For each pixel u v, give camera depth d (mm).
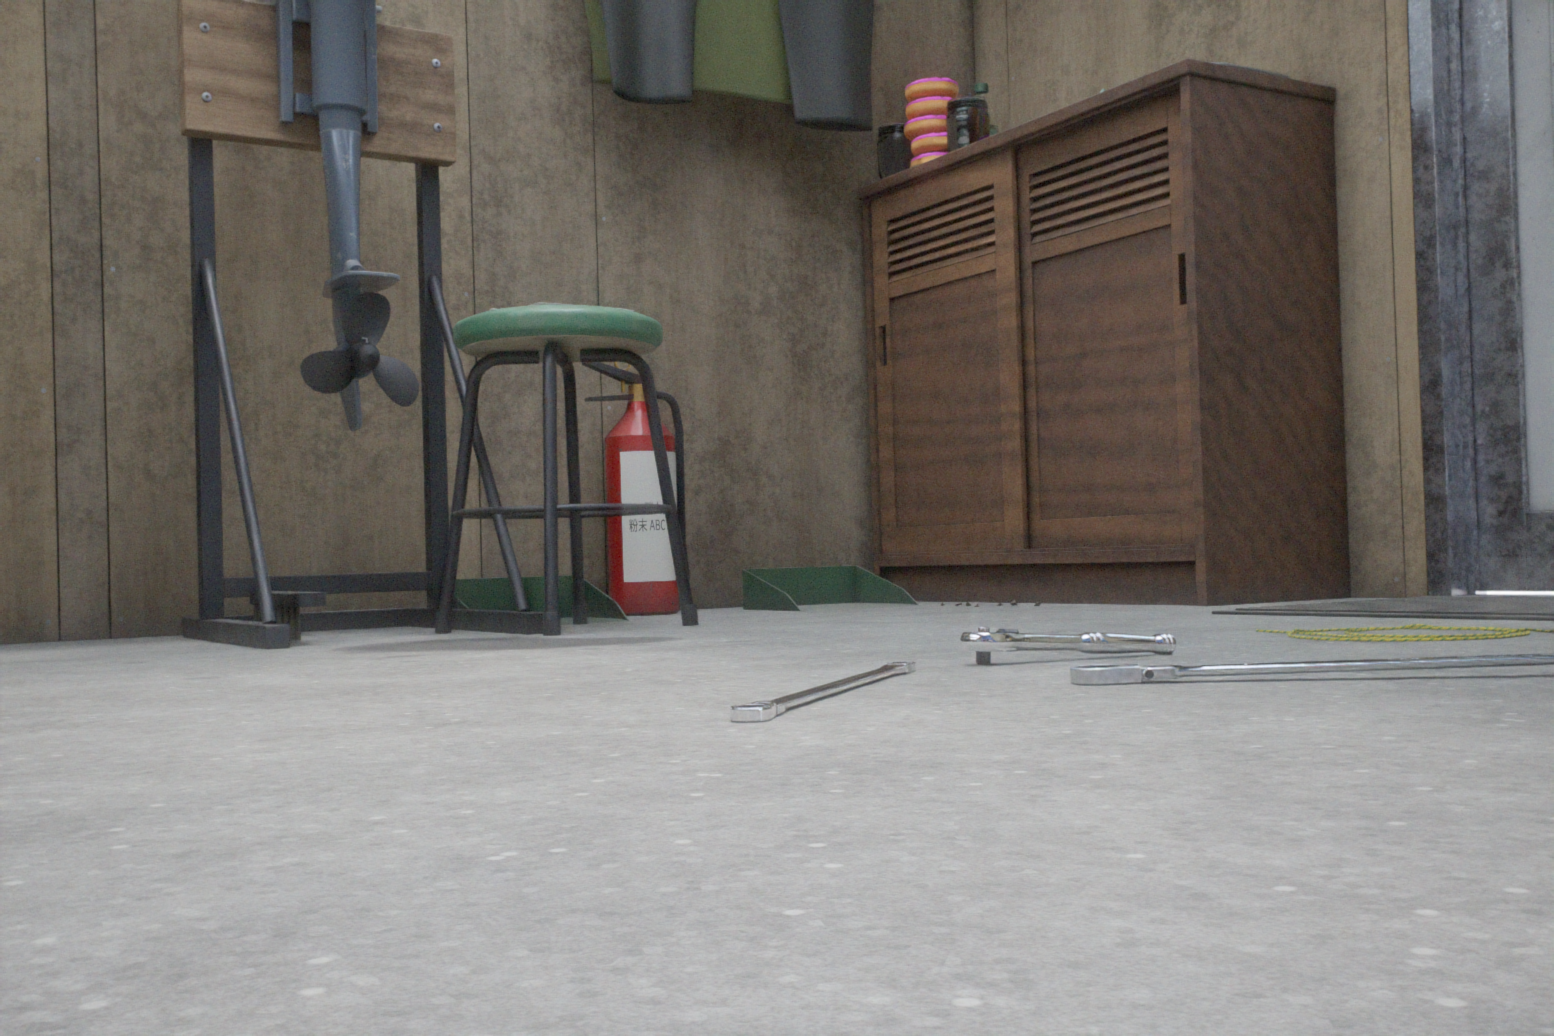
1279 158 2435
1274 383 2412
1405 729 750
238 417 2074
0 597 2277
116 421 2368
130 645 2112
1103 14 2962
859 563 3096
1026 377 2700
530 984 340
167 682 1349
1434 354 2359
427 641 1954
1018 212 2712
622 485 2650
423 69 2359
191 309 2432
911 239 2961
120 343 2375
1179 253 2388
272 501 2487
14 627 2285
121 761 779
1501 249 2323
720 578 2923
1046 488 2667
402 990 339
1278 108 2438
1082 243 2574
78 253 2348
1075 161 2831
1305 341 2454
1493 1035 287
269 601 1927
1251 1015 303
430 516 2382
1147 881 426
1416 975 328
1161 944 358
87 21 2368
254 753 795
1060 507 2637
